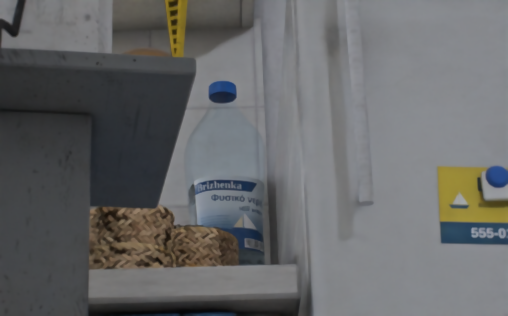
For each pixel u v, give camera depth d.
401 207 1.065
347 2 1.098
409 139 1.091
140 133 0.832
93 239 1.184
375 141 1.090
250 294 1.049
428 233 1.056
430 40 1.132
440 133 1.094
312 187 1.075
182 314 1.082
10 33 0.747
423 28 1.137
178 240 1.245
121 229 1.175
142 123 0.818
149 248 1.168
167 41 1.844
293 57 1.216
